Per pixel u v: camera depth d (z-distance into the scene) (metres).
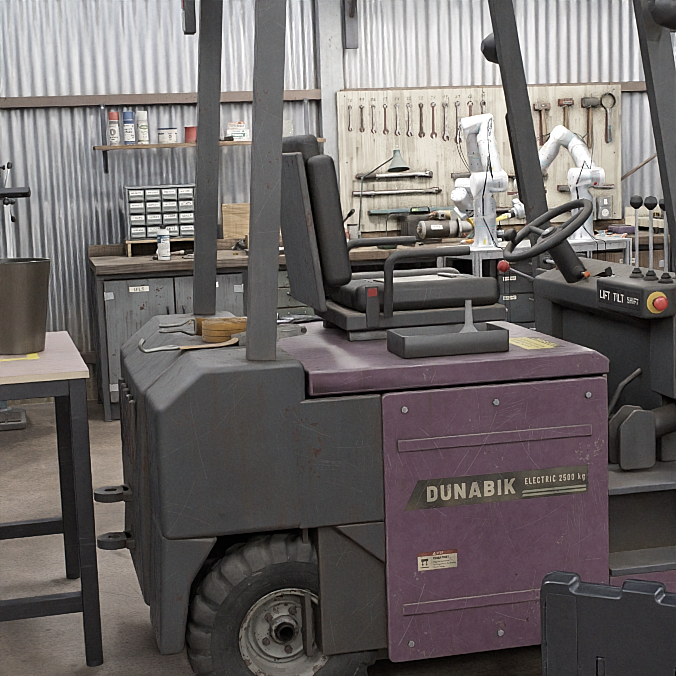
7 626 4.416
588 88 8.914
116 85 8.339
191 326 4.098
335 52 8.515
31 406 8.376
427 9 8.734
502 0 4.499
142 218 8.153
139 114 8.153
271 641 3.560
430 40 8.771
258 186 3.316
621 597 2.789
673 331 3.688
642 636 2.779
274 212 3.334
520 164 4.592
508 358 3.512
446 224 8.364
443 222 8.369
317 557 3.486
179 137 8.469
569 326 4.476
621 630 2.799
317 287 3.820
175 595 3.374
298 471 3.399
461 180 8.016
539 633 3.621
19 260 4.419
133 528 3.877
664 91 3.538
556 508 3.586
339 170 8.590
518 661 3.960
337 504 3.434
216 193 4.355
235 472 3.360
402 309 3.889
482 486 3.527
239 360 3.387
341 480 3.429
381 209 8.685
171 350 3.580
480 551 3.550
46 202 8.319
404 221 8.575
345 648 3.518
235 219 8.483
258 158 3.307
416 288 3.885
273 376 3.352
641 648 2.784
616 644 2.808
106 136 8.236
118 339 7.734
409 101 8.638
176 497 3.333
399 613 3.518
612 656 2.816
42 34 8.187
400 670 3.924
